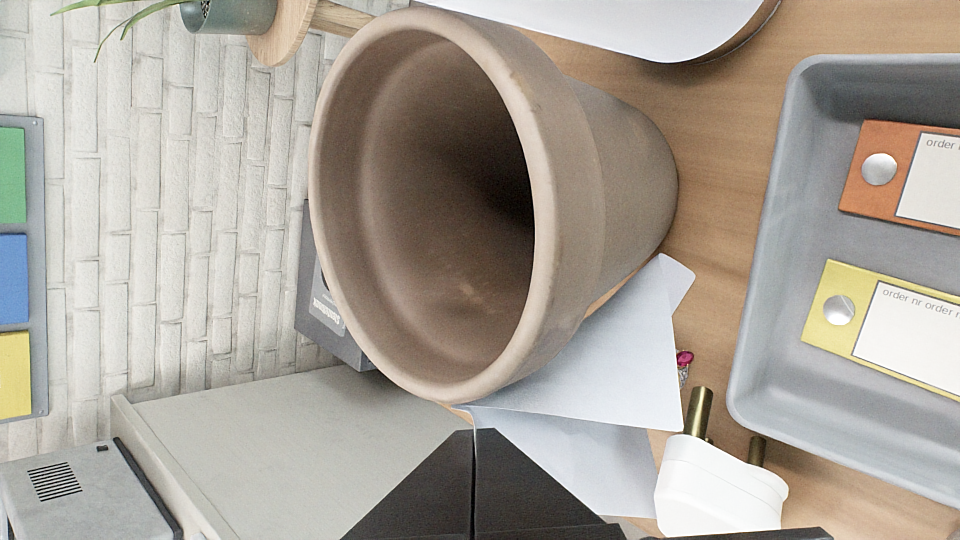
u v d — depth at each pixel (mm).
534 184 156
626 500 222
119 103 1392
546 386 203
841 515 210
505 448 170
